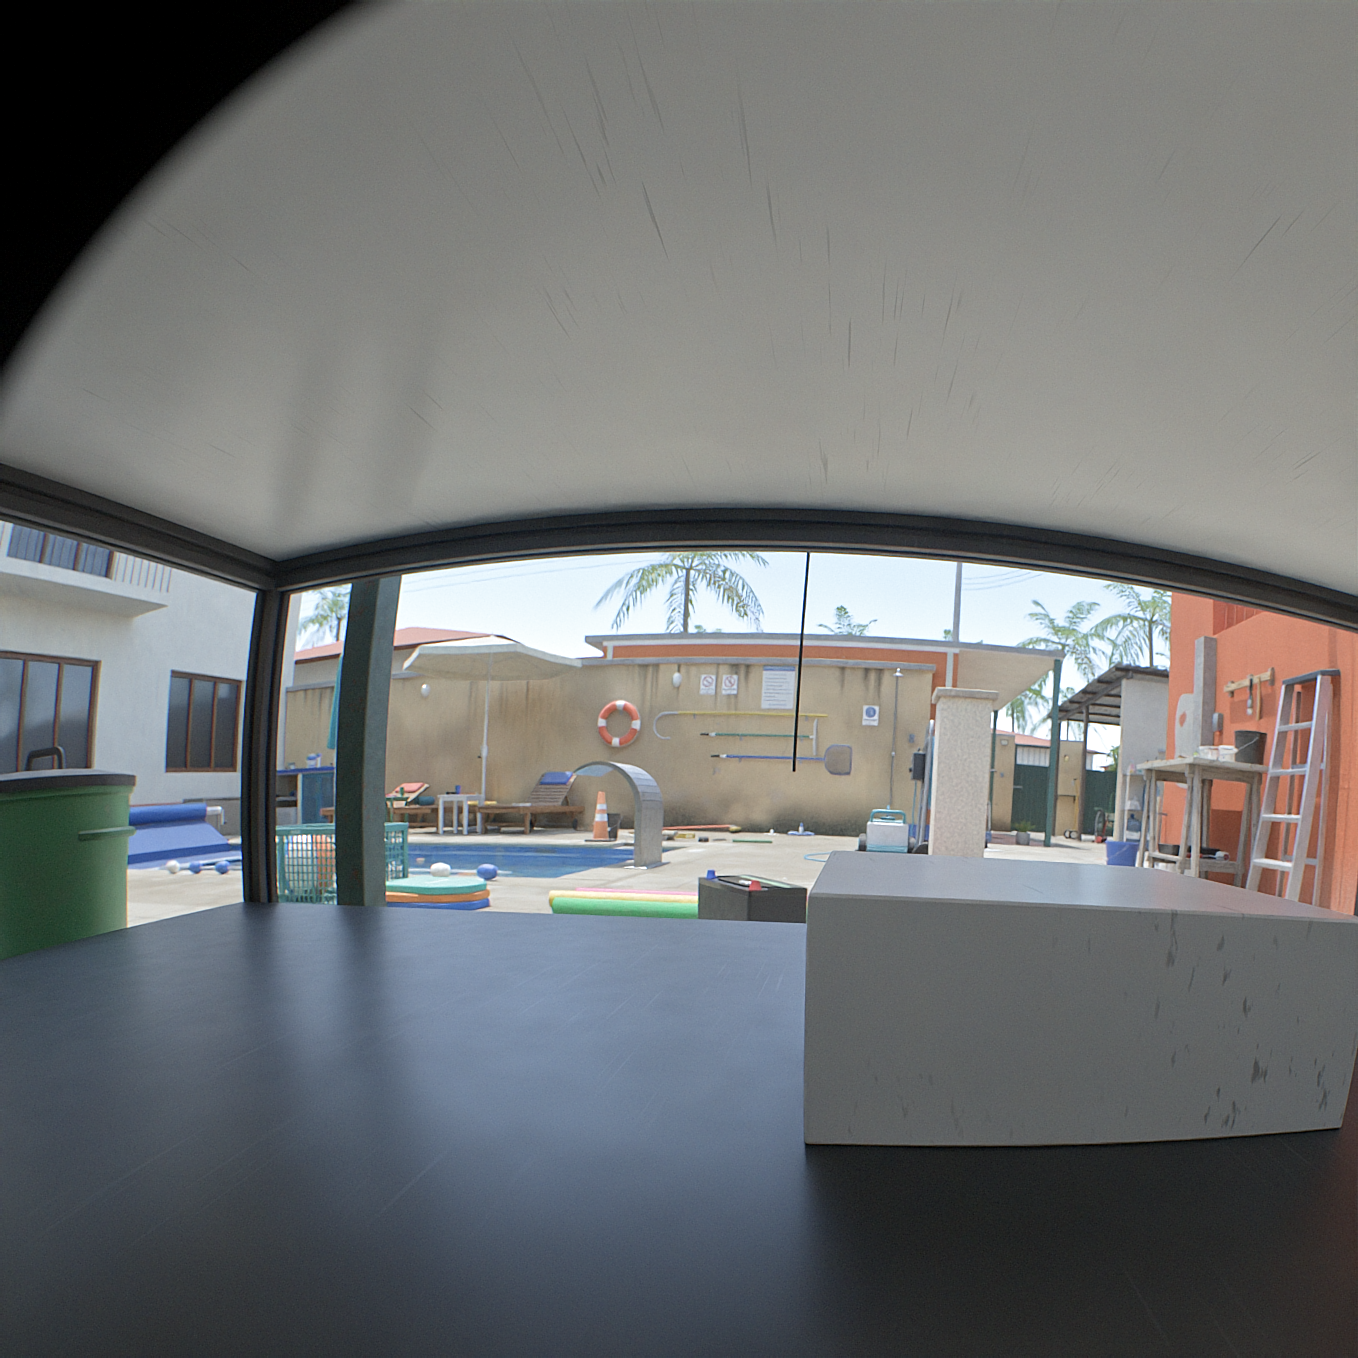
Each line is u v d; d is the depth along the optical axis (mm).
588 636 9047
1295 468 619
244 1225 184
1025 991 329
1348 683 3125
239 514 589
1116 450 657
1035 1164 324
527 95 183
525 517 826
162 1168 195
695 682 9129
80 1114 203
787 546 905
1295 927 338
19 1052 229
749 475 763
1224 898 404
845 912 316
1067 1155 334
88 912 645
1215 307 393
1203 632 4823
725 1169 300
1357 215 257
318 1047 363
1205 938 334
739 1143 326
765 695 9219
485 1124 309
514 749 9073
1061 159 271
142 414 308
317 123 136
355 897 1012
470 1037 423
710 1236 248
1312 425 528
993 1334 206
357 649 945
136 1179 180
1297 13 126
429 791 9054
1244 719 4260
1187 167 259
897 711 9372
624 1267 221
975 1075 333
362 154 177
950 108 236
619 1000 542
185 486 468
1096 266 371
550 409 556
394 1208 225
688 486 785
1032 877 456
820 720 9325
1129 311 419
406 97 150
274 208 182
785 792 9443
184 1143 219
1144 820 4683
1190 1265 242
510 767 9108
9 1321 81
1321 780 3413
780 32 176
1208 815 4554
